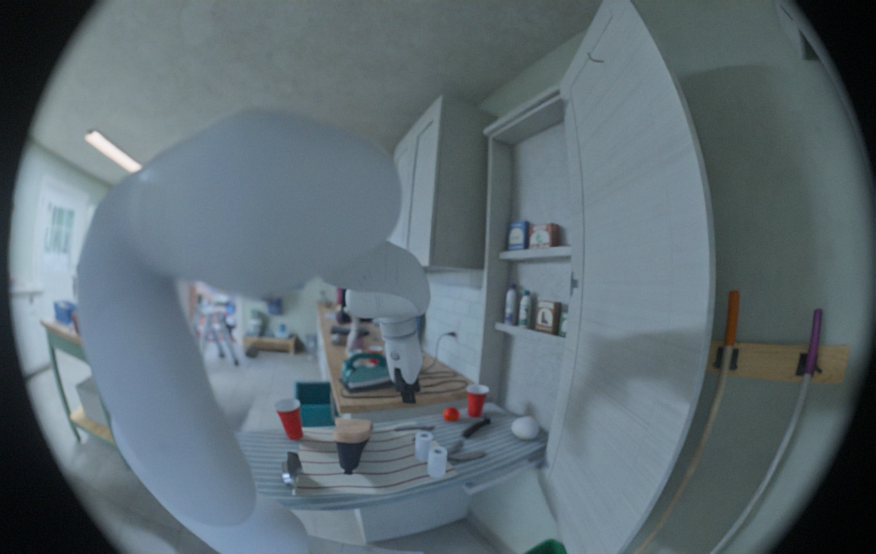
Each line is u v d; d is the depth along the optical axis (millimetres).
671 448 205
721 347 361
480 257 1146
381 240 198
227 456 101
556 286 863
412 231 1233
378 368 1108
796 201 196
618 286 427
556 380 806
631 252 391
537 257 894
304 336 4167
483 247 1154
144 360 64
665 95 254
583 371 518
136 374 57
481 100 1359
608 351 433
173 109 997
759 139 266
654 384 285
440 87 1265
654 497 193
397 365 506
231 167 65
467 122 1136
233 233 70
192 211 60
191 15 406
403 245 1304
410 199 1278
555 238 849
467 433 720
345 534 843
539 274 938
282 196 85
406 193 1344
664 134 278
